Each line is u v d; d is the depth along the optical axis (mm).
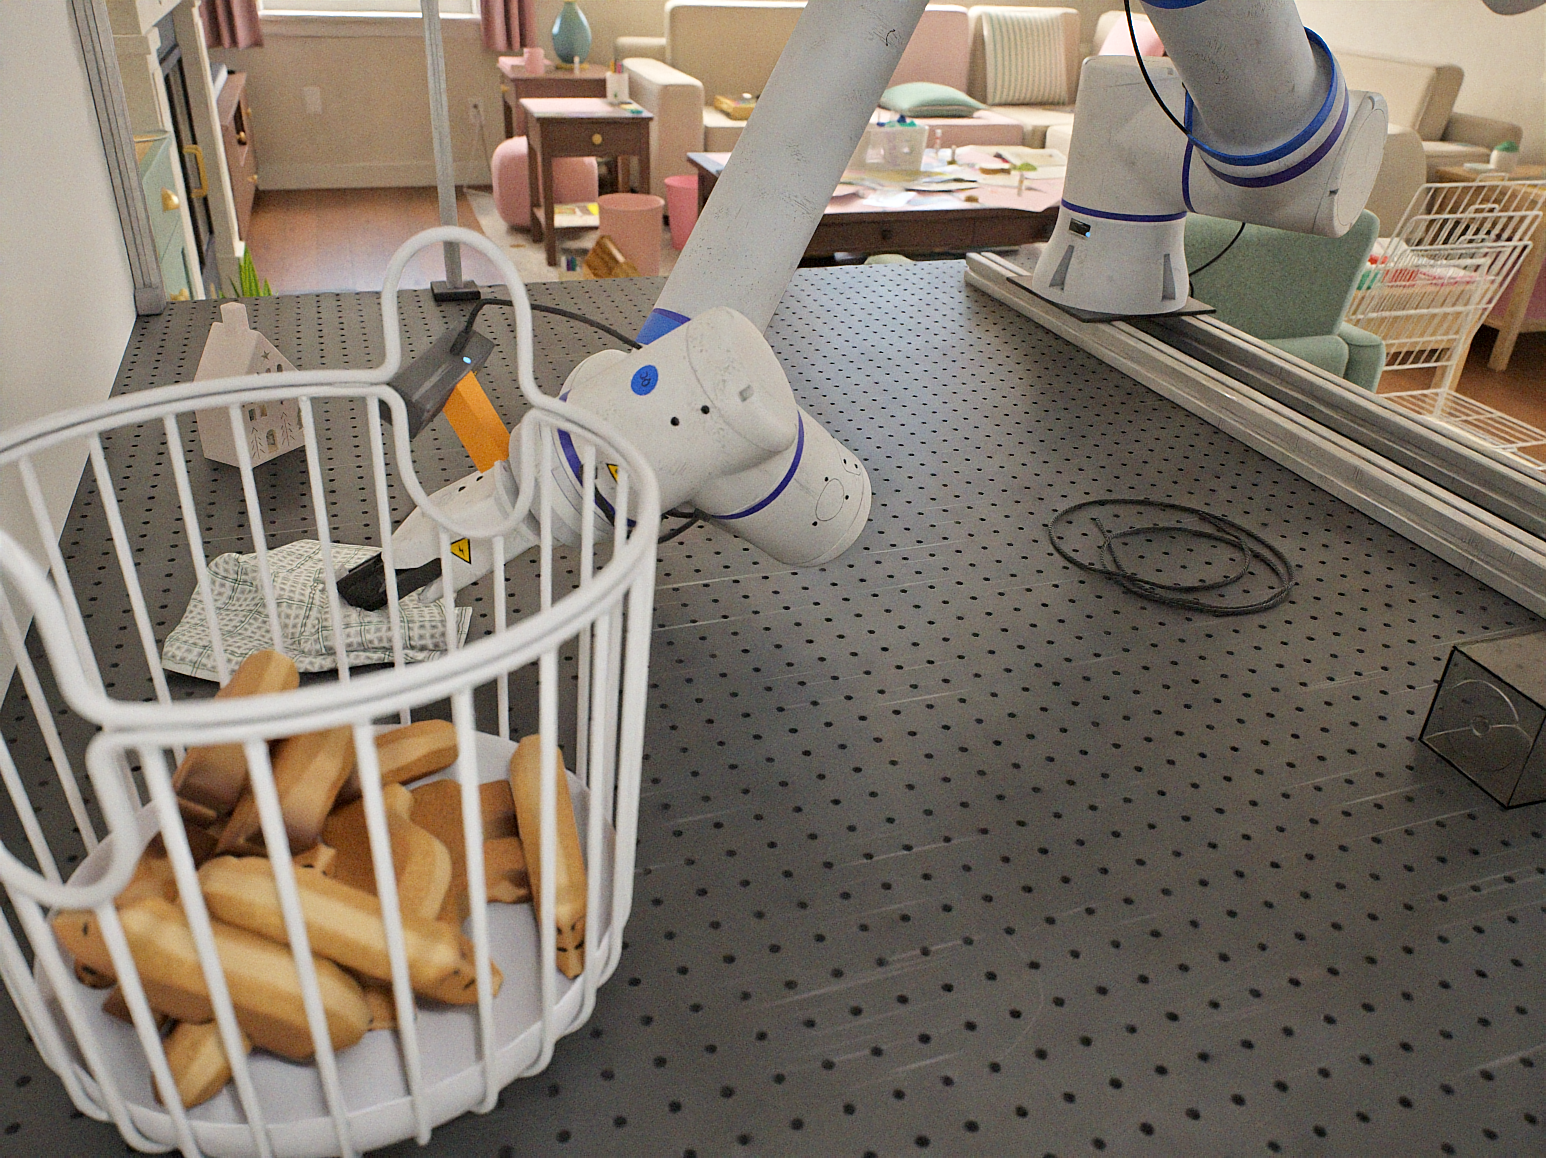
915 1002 604
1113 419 1326
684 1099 550
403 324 1515
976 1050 580
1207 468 1216
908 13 943
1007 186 4288
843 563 1008
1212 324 1523
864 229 3905
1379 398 1301
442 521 641
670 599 944
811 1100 552
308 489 1090
